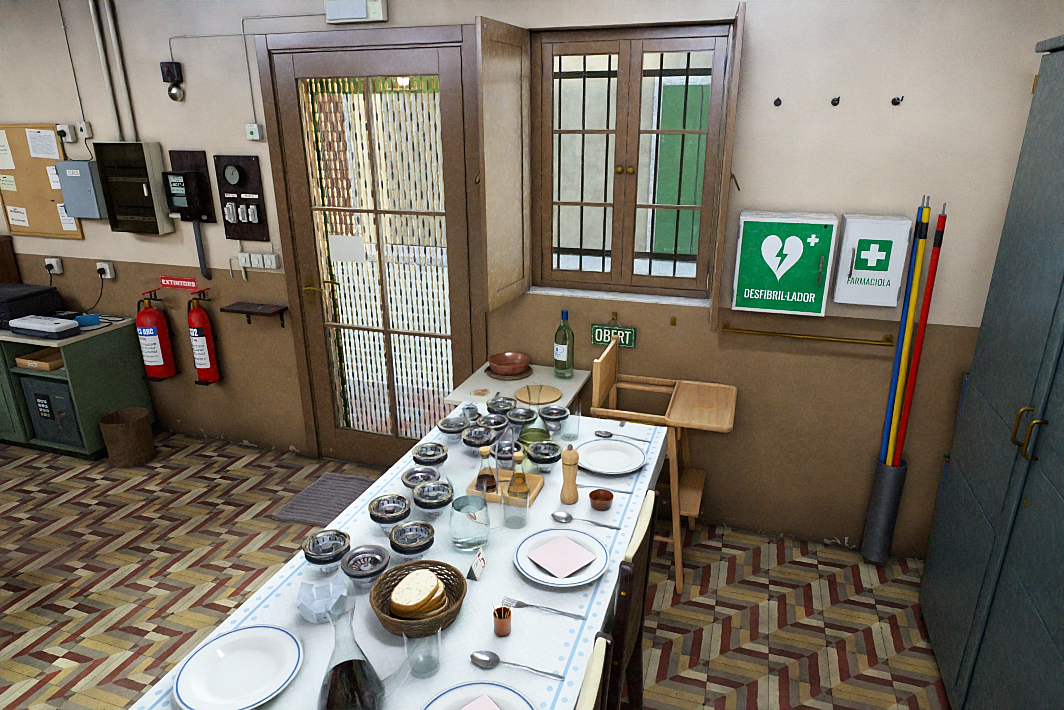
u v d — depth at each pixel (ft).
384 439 11.862
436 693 4.275
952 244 8.155
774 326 9.129
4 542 9.990
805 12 7.865
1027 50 7.336
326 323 11.486
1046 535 5.167
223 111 10.749
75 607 8.651
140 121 11.315
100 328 12.162
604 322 9.875
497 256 8.950
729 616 8.467
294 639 4.624
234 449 12.801
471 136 9.556
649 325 9.675
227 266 11.722
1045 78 6.156
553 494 6.543
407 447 11.759
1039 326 5.691
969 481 7.005
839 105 8.059
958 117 7.726
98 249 12.541
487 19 7.861
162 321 12.274
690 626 8.301
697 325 9.456
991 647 5.965
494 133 8.422
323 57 9.923
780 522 10.017
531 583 5.288
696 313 9.406
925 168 7.989
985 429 6.674
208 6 10.240
